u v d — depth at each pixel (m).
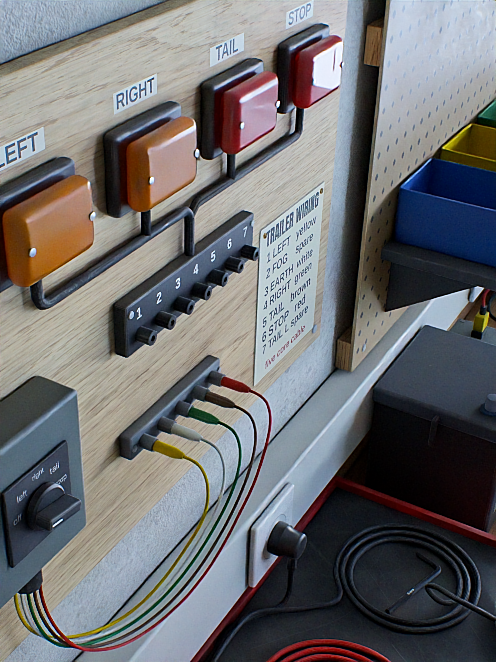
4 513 0.621
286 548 1.060
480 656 1.063
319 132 0.965
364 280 1.190
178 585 0.951
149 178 0.667
